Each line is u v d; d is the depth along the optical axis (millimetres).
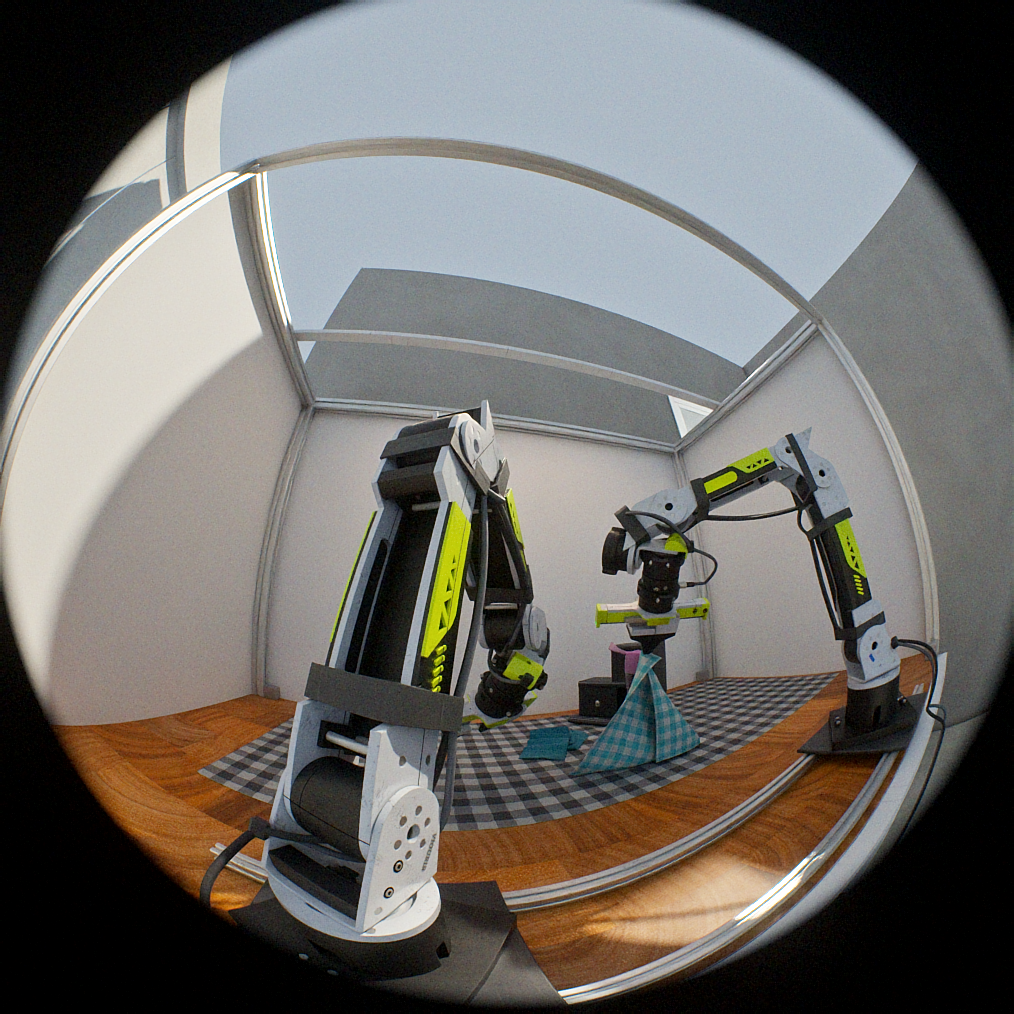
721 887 65
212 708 365
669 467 1310
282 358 739
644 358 1704
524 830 233
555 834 221
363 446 1001
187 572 402
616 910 78
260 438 701
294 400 882
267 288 529
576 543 1053
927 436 679
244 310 485
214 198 213
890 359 867
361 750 111
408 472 213
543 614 422
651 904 75
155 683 230
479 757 476
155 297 207
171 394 326
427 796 107
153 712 192
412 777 110
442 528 194
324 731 118
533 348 1466
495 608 369
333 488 918
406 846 77
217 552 520
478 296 1549
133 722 128
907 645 153
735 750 337
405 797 94
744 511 956
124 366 190
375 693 121
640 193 404
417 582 209
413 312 1377
